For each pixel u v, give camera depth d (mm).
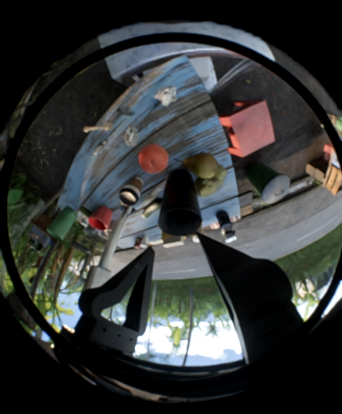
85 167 300
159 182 366
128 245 784
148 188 390
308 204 1172
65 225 407
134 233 638
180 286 7301
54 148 698
